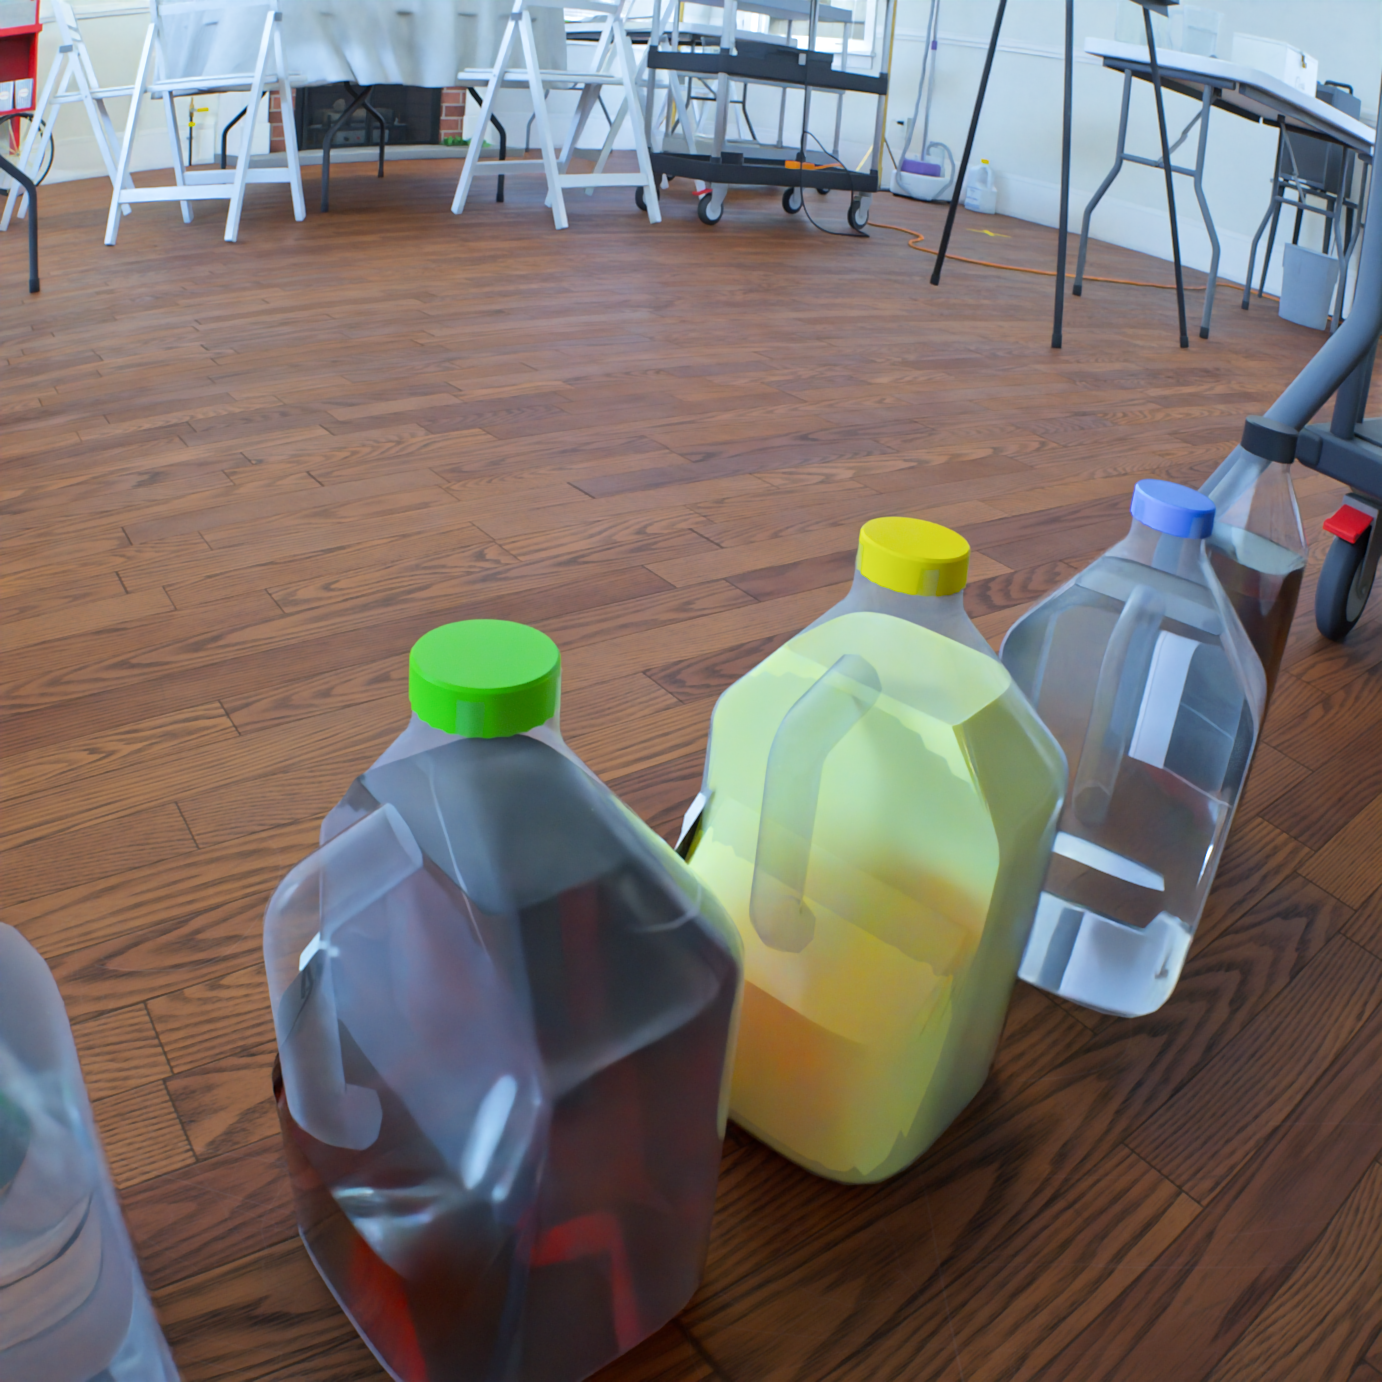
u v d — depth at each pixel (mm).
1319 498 1655
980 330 2464
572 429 1487
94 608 948
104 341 1855
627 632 989
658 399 1650
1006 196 5935
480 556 1104
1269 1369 417
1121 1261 476
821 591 1101
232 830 700
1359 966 667
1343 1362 415
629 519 1220
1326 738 942
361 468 1303
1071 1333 442
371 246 2852
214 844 686
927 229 4447
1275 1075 581
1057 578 1196
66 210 3948
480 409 1541
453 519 1182
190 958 596
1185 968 662
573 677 913
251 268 2528
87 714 798
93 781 727
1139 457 1685
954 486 1431
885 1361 431
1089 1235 489
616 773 801
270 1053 547
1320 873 758
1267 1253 474
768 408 1662
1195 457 1743
